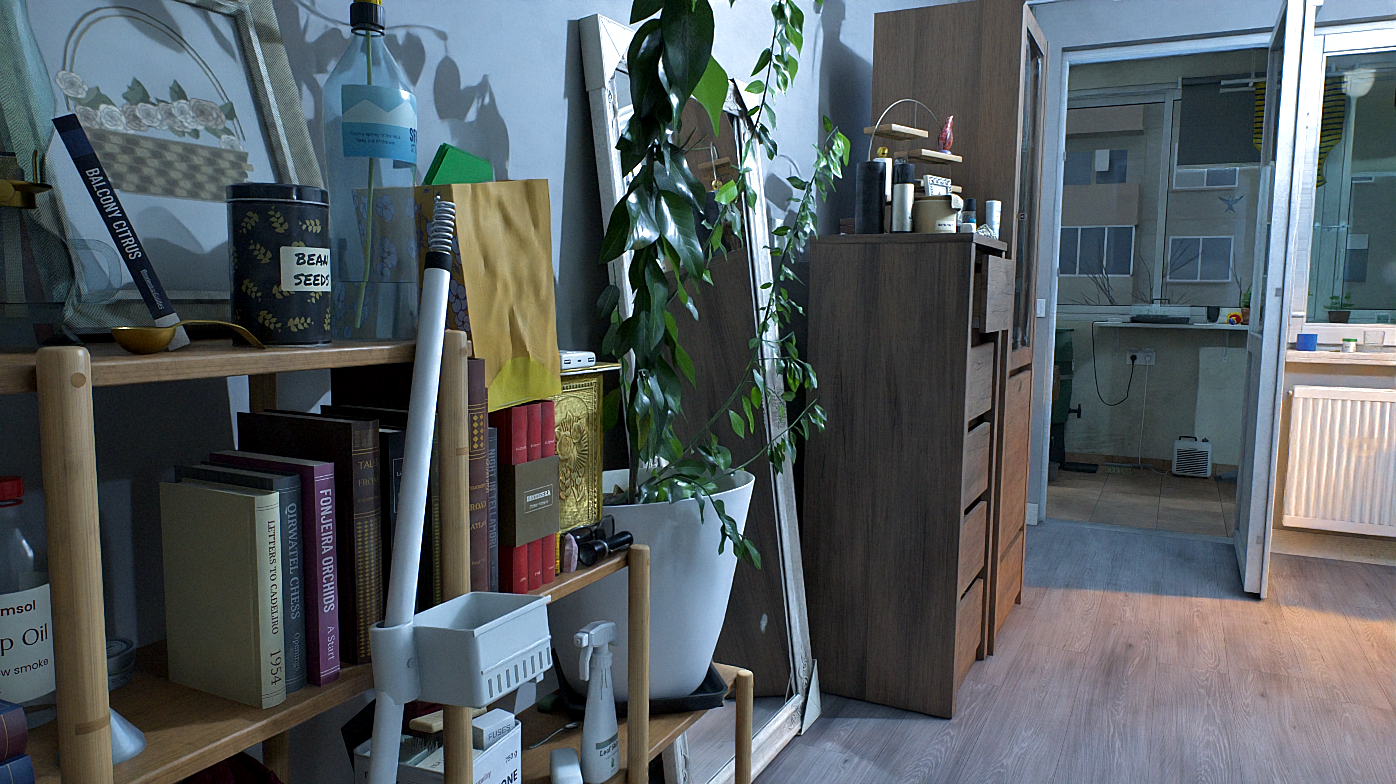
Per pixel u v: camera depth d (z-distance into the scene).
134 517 1.077
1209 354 5.962
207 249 1.002
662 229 1.506
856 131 3.308
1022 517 3.342
